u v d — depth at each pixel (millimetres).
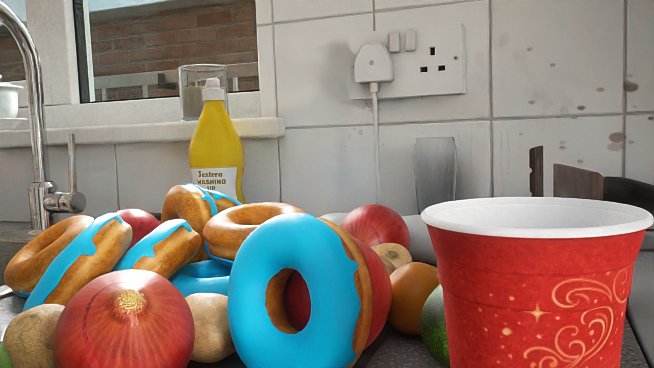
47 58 1185
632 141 665
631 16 653
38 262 491
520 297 180
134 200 937
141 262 403
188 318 292
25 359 300
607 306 181
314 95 804
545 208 240
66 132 938
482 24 713
